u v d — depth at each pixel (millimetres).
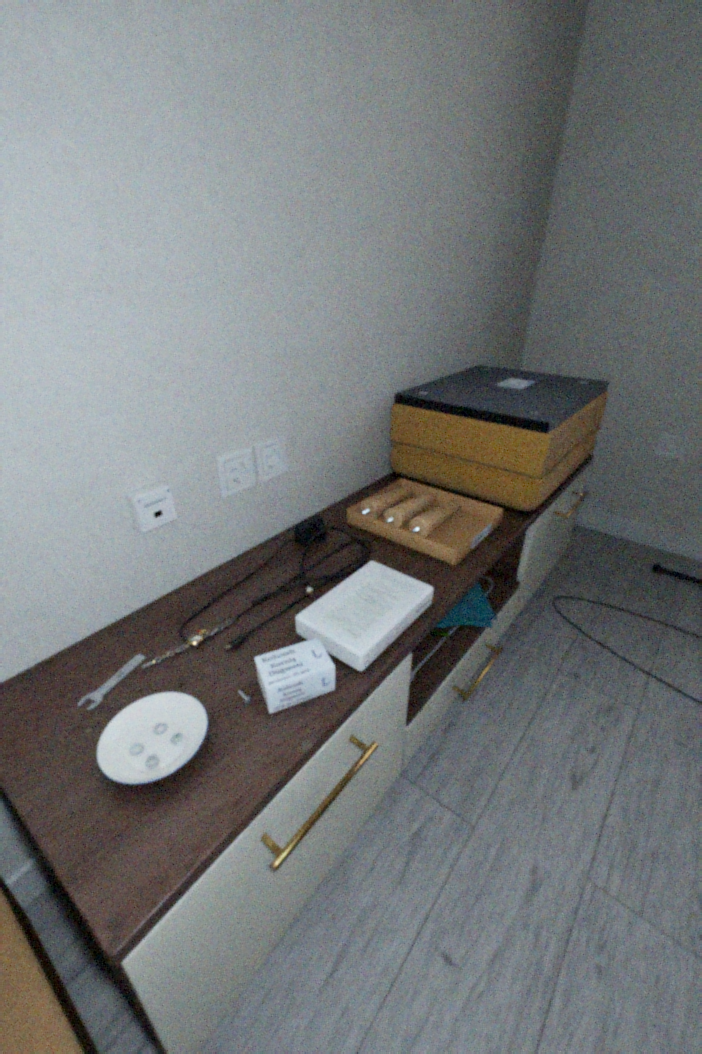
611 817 947
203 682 650
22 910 759
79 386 636
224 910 522
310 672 609
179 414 764
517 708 1170
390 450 1310
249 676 660
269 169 758
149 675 661
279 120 747
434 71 986
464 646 986
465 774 1020
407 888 838
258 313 824
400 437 1209
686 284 1493
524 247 1579
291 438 985
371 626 693
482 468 1108
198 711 581
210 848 469
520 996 721
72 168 560
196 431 799
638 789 997
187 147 652
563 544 1491
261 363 863
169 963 469
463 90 1079
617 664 1301
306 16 731
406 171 1012
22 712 608
